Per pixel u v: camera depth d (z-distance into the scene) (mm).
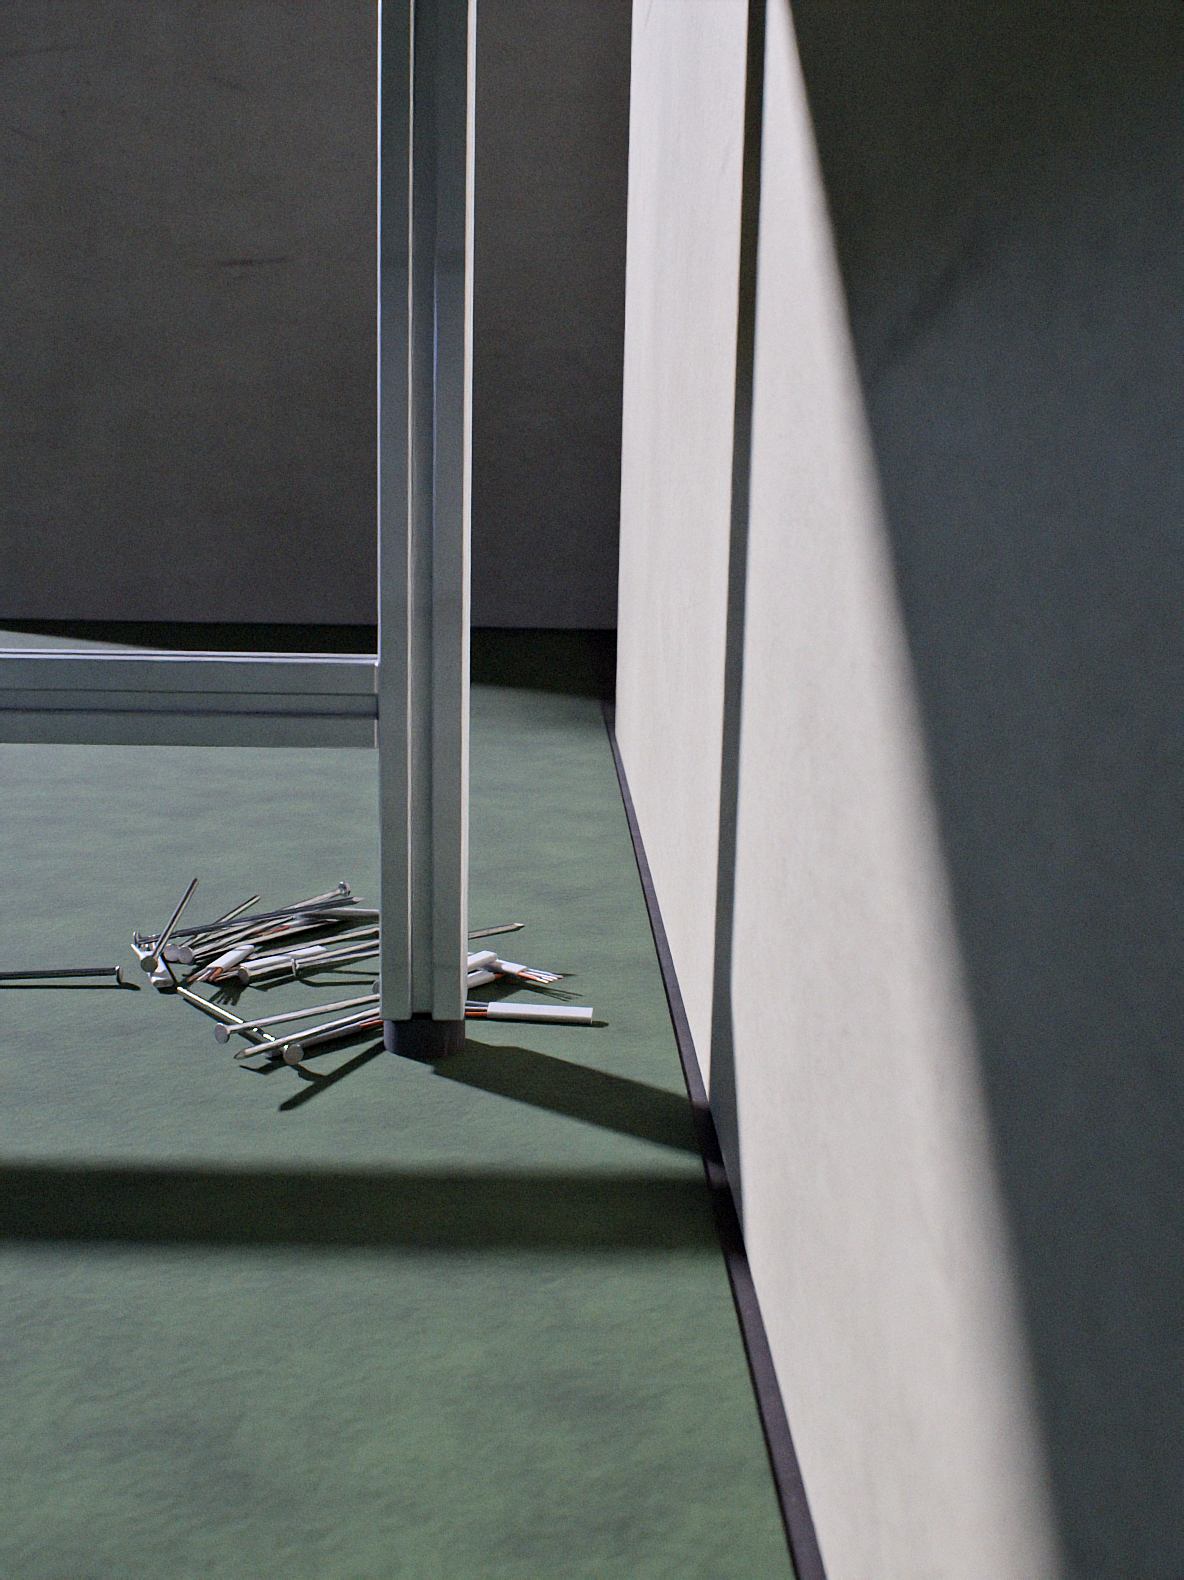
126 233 3432
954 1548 328
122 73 3368
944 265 357
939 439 360
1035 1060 282
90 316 3464
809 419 545
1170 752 223
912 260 389
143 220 3428
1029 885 288
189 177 3413
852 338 468
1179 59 221
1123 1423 235
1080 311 263
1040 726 283
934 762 361
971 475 332
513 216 3445
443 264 818
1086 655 259
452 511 842
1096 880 253
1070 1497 257
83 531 3552
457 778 870
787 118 605
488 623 3613
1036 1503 275
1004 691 306
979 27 328
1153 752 229
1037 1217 279
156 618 3593
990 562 317
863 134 453
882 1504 398
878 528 427
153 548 3563
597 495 3564
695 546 971
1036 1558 274
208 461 3530
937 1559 342
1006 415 307
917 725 378
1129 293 241
